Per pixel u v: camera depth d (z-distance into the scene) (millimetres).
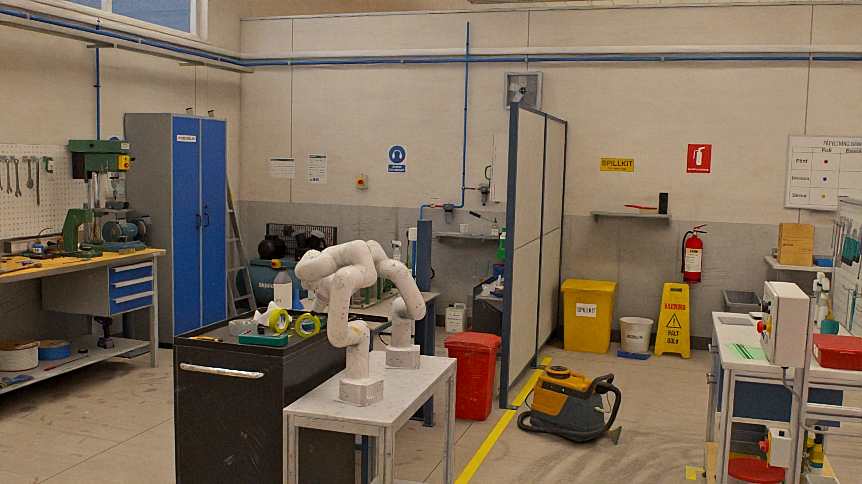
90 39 5703
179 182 6481
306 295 7559
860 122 6417
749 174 6722
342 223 7927
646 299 7089
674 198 6932
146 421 4749
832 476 3635
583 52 7011
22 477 3857
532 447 4498
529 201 5618
